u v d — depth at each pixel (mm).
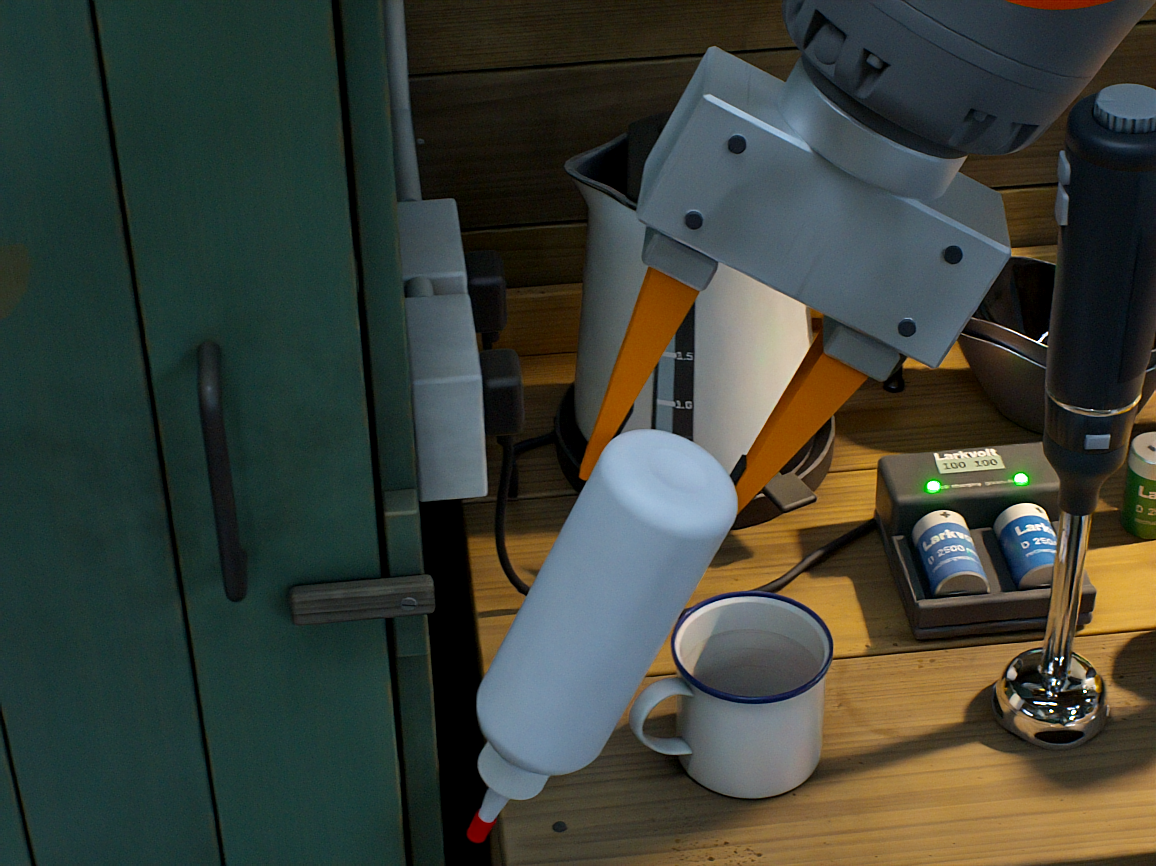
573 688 863
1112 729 1390
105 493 1241
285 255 1169
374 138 1158
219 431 1176
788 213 787
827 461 1570
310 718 1351
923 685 1421
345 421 1232
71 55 1093
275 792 1382
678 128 792
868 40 738
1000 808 1343
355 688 1341
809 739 1340
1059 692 1371
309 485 1253
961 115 743
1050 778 1360
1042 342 1644
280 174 1142
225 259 1166
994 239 787
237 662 1320
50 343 1183
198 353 1190
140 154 1127
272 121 1125
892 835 1328
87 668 1310
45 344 1183
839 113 768
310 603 1281
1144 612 1468
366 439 1240
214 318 1186
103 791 1366
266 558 1279
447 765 1941
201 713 1444
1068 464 1272
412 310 1377
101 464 1230
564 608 850
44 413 1208
